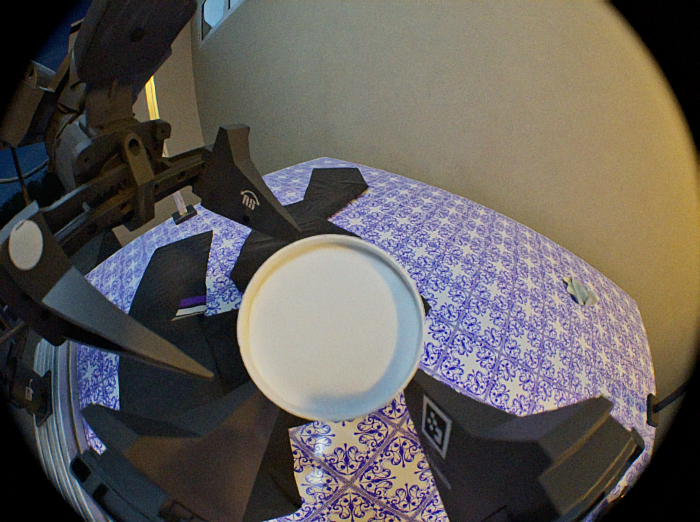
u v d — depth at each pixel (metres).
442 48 0.326
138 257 0.290
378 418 0.139
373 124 0.606
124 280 0.242
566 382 0.122
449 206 0.426
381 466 0.107
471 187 0.511
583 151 0.229
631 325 0.126
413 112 0.500
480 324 0.204
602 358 0.119
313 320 0.062
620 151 0.138
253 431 0.054
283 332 0.061
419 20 0.298
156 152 0.076
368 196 0.446
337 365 0.056
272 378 0.056
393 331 0.058
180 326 0.174
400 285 0.063
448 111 0.434
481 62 0.291
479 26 0.223
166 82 1.066
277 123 0.896
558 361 0.145
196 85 1.280
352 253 0.068
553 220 0.372
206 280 0.254
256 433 0.055
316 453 0.116
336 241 0.069
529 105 0.278
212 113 1.314
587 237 0.304
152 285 0.237
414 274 0.268
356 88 0.559
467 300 0.231
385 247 0.310
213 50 0.857
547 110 0.251
